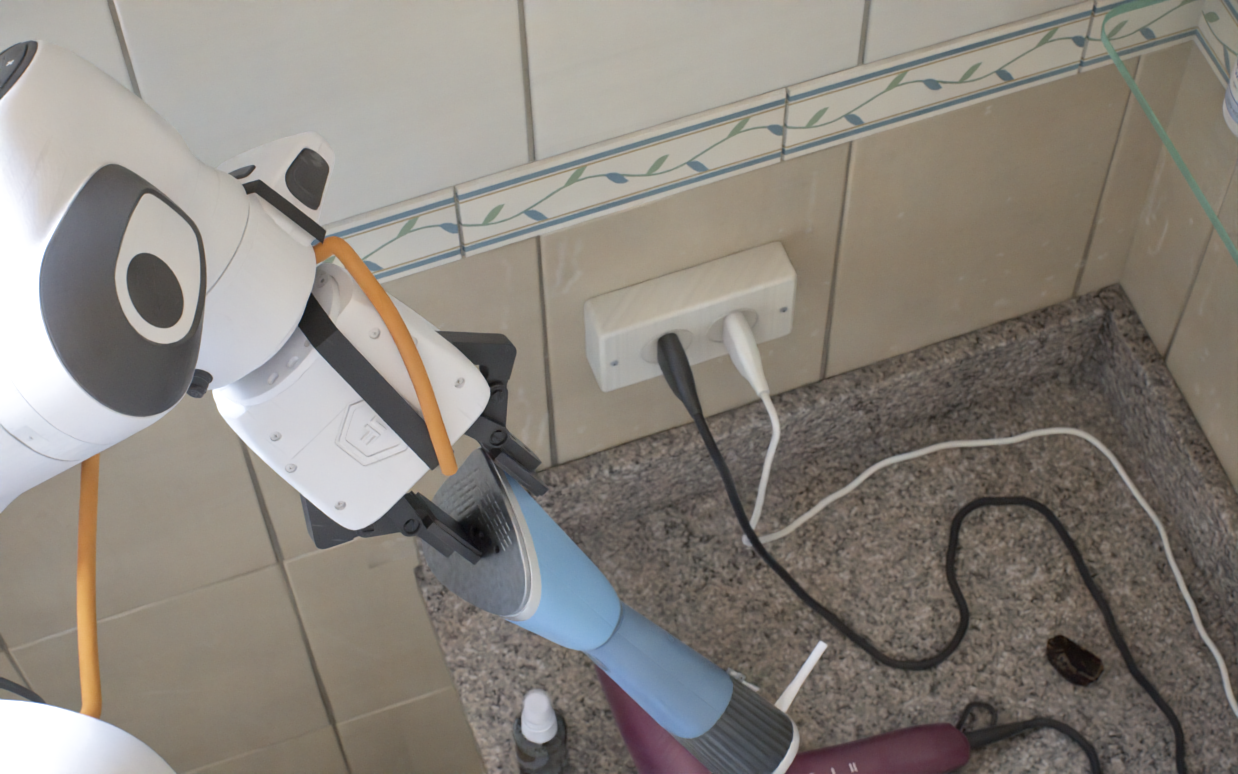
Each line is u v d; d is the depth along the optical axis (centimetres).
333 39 115.5
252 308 100.8
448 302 139.6
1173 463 164.4
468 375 109.4
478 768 204.4
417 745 195.1
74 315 88.7
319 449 107.6
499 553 115.4
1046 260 162.1
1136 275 165.6
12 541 144.6
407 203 129.6
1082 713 160.2
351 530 113.3
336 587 165.6
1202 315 156.4
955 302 162.5
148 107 98.6
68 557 148.8
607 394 155.9
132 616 158.5
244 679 172.9
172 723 175.0
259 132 119.6
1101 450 170.9
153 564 153.5
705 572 166.5
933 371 165.7
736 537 167.9
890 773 154.6
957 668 162.2
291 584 162.9
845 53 132.4
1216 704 160.3
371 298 105.1
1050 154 150.0
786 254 146.6
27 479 94.2
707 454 164.0
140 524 148.5
